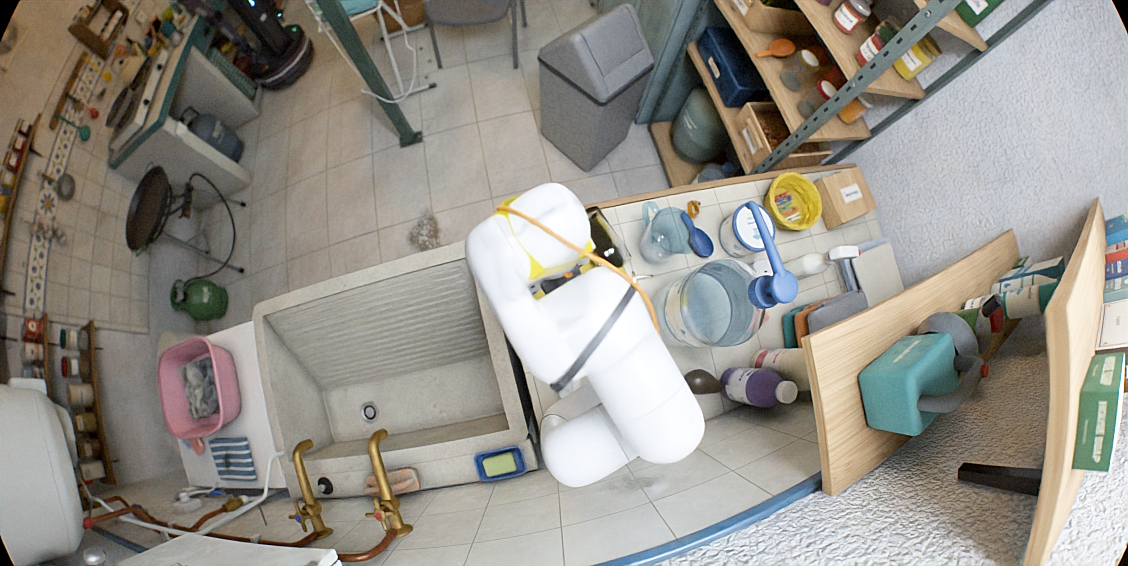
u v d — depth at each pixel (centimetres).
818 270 78.4
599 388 32.2
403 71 198.4
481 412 110.4
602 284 31.8
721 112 122.9
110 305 90.6
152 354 119.3
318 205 182.1
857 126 91.4
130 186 107.1
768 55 93.1
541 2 212.7
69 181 57.2
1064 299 7.7
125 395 91.4
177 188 142.9
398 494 79.5
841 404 36.0
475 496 72.3
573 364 30.3
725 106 122.5
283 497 82.4
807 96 91.3
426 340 104.6
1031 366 27.0
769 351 83.6
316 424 98.6
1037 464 13.0
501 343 87.6
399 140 190.2
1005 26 26.4
